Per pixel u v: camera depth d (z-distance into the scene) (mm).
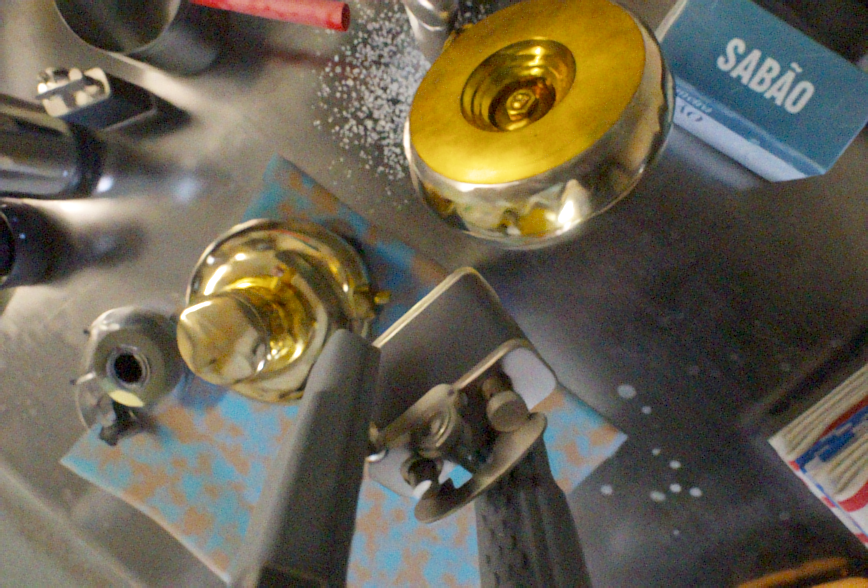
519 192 173
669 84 175
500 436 88
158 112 305
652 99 166
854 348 278
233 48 292
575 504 316
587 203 174
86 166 315
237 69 294
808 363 283
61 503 367
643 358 294
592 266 288
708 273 281
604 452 305
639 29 174
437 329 110
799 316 279
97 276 330
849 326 276
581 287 291
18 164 269
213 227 313
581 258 288
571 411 303
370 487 330
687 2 220
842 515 282
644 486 308
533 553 78
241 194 307
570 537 84
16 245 305
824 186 265
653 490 307
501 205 178
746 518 303
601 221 188
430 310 119
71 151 299
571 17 191
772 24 217
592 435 304
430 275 299
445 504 86
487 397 87
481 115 204
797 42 217
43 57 308
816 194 267
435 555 333
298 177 298
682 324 287
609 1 186
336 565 59
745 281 279
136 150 311
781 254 274
